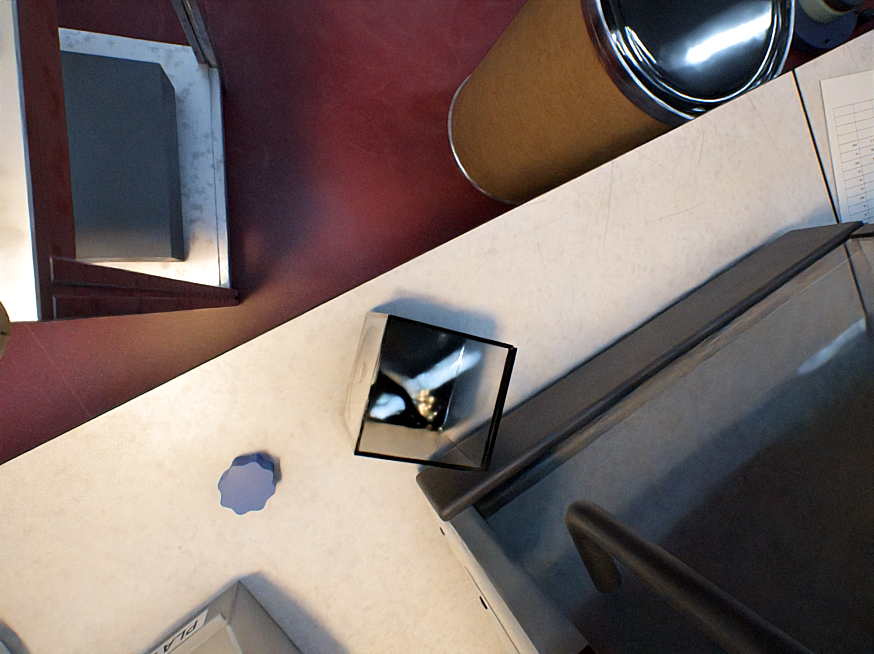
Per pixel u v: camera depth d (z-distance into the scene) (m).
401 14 1.202
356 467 0.304
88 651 0.258
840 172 0.450
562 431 0.274
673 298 0.388
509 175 1.127
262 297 1.115
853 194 0.458
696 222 0.393
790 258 0.351
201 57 0.900
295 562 0.293
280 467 0.288
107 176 0.793
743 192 0.410
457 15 1.253
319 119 1.143
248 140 1.092
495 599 0.191
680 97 0.694
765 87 0.414
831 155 0.445
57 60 0.287
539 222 0.343
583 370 0.334
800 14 1.621
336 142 1.159
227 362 0.276
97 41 0.865
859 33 1.798
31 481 0.247
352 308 0.299
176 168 0.890
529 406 0.320
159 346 1.046
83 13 0.979
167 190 0.823
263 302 1.116
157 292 0.480
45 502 0.249
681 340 0.307
